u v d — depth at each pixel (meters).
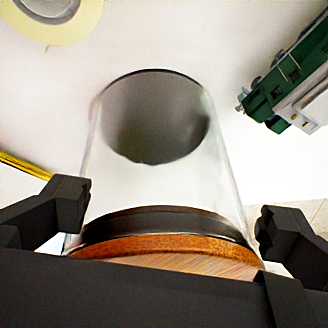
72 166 0.241
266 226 0.111
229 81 0.184
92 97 0.189
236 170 0.255
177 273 0.067
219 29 0.159
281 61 0.155
